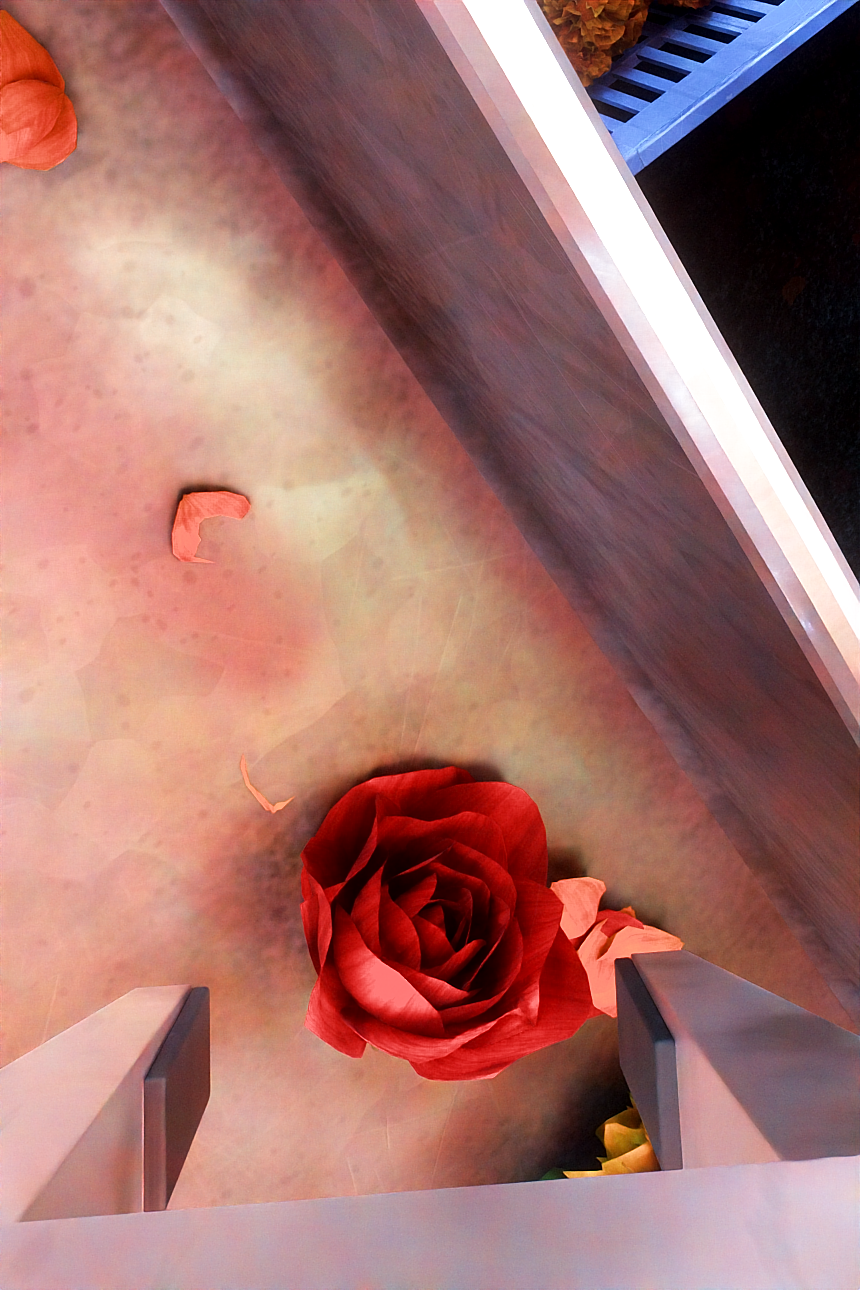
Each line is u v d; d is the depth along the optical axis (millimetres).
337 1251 63
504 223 132
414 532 214
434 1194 68
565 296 131
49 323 183
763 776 206
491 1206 67
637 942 244
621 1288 59
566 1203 67
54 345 184
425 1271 61
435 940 207
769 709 174
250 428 198
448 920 217
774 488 133
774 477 133
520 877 222
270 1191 227
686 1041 143
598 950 242
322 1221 66
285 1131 226
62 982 203
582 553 210
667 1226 64
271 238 194
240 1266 62
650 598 190
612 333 127
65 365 185
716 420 129
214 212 190
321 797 216
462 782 225
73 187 181
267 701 209
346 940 204
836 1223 63
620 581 199
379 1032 211
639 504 161
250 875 213
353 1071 229
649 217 122
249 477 200
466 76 114
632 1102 248
